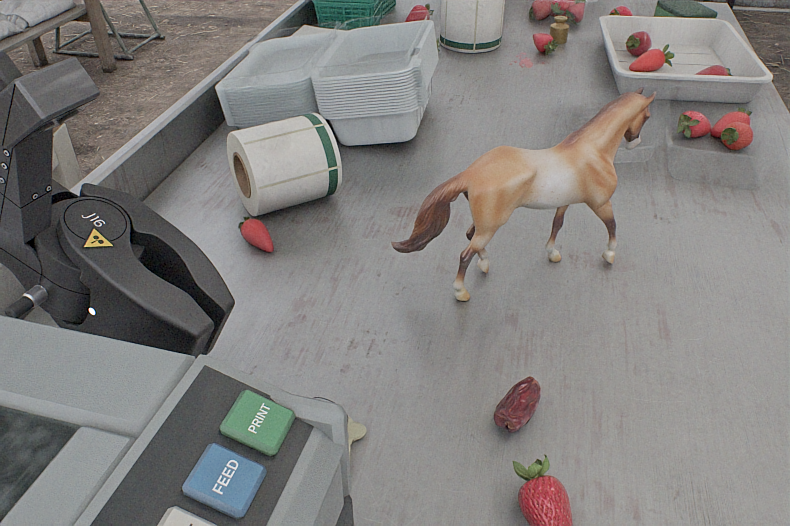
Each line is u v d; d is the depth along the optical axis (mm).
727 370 515
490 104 916
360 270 619
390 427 472
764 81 877
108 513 244
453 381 507
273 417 287
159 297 422
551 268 619
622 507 421
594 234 663
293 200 675
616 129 548
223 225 680
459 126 862
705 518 415
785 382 505
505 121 873
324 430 297
